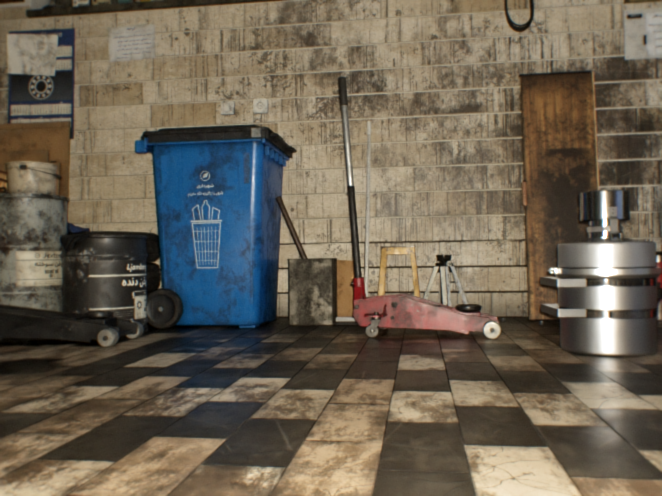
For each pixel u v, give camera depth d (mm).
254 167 3055
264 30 3686
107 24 3821
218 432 1221
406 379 1731
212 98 3723
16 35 3795
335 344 2461
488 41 3509
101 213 3807
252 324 3086
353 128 3605
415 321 2687
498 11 3504
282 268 3649
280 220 3508
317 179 3629
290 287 3185
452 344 2419
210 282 3101
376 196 3581
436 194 3535
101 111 3817
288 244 3647
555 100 3374
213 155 3077
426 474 969
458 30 3533
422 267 3540
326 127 3627
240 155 3059
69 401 1510
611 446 1099
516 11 3491
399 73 3574
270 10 3683
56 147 3823
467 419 1295
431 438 1162
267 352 2270
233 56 3709
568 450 1080
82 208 3824
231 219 3076
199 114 3732
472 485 920
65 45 3855
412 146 3558
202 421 1306
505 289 3476
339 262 3593
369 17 3602
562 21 3456
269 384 1685
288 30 3666
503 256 3480
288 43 3665
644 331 2074
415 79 3561
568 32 3451
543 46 3468
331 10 3633
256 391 1598
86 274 2764
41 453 1100
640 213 3386
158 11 3777
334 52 3627
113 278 2788
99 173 3813
